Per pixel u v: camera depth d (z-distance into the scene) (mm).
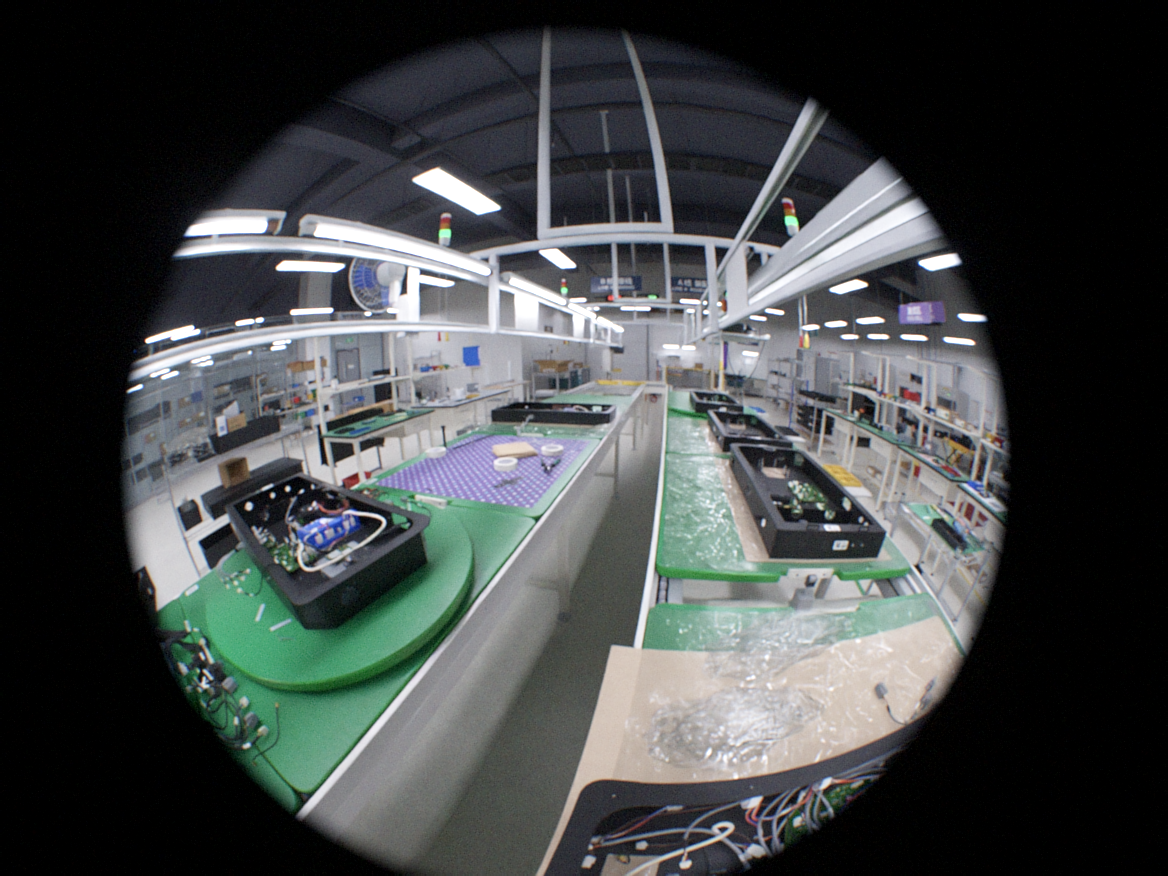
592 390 5515
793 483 1297
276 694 342
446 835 490
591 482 3628
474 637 716
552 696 1224
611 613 1753
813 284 367
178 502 2580
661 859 155
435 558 835
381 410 3593
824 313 9552
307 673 398
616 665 554
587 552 2360
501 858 427
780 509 982
